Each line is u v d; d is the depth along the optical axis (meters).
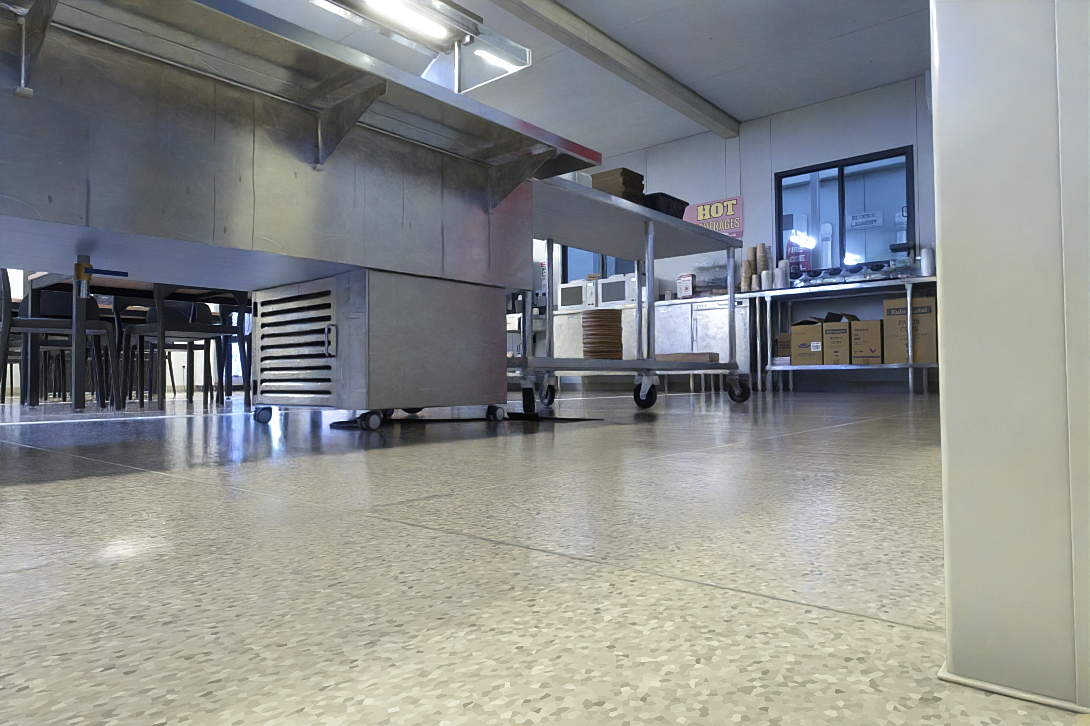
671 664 0.328
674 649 0.346
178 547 0.570
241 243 1.580
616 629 0.374
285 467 1.099
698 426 1.952
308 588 0.454
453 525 0.647
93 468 1.108
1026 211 0.292
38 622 0.394
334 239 1.767
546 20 4.637
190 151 1.498
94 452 1.366
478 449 1.357
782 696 0.294
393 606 0.416
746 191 6.826
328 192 1.757
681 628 0.375
